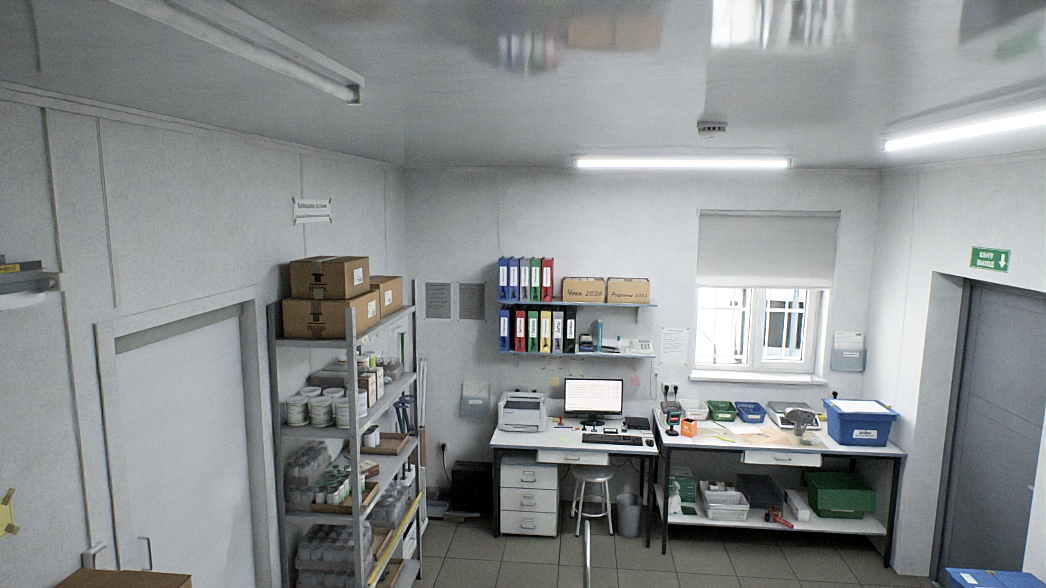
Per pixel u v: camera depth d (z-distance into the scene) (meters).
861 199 4.312
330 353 3.302
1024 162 2.881
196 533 2.270
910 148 2.758
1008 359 3.242
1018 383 3.163
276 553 2.736
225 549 2.459
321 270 2.667
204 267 2.188
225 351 2.428
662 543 4.103
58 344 1.585
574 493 4.537
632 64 1.171
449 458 4.893
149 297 1.914
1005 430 3.252
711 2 0.809
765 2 0.807
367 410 2.960
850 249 4.369
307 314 2.662
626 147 2.856
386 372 3.466
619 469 4.775
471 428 4.838
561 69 1.221
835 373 4.510
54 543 1.587
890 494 3.937
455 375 4.784
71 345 1.613
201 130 2.135
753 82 1.328
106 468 1.755
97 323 1.697
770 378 4.533
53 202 1.554
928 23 0.891
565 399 4.510
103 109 1.700
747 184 4.368
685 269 4.498
